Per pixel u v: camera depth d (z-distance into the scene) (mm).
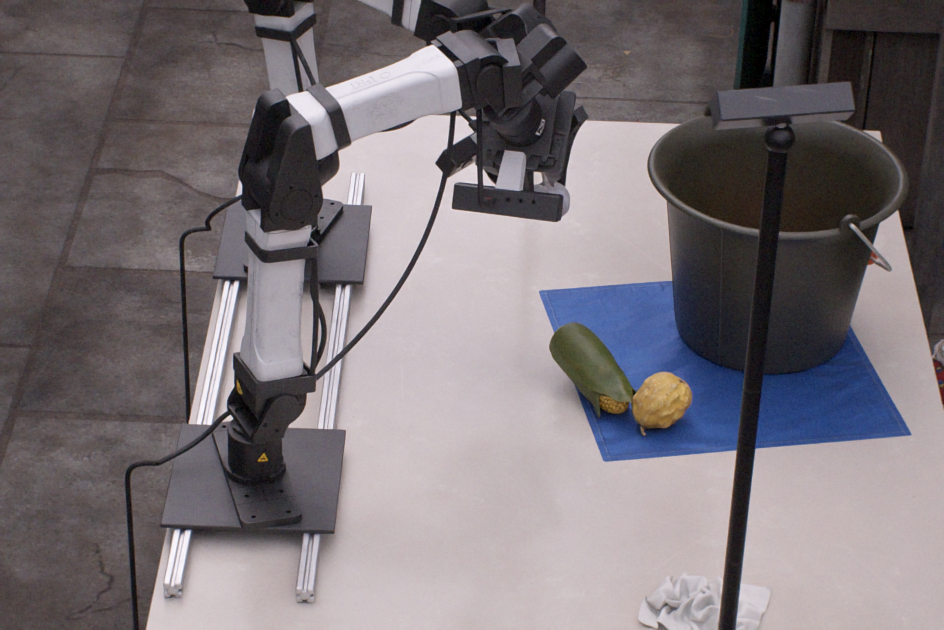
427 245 3407
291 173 2668
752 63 5315
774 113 2198
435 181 3553
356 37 5715
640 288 3328
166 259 4891
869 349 3222
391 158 3605
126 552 4124
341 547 2851
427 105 2727
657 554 2856
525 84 2781
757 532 2895
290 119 2657
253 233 2744
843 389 3143
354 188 3491
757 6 5230
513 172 2861
